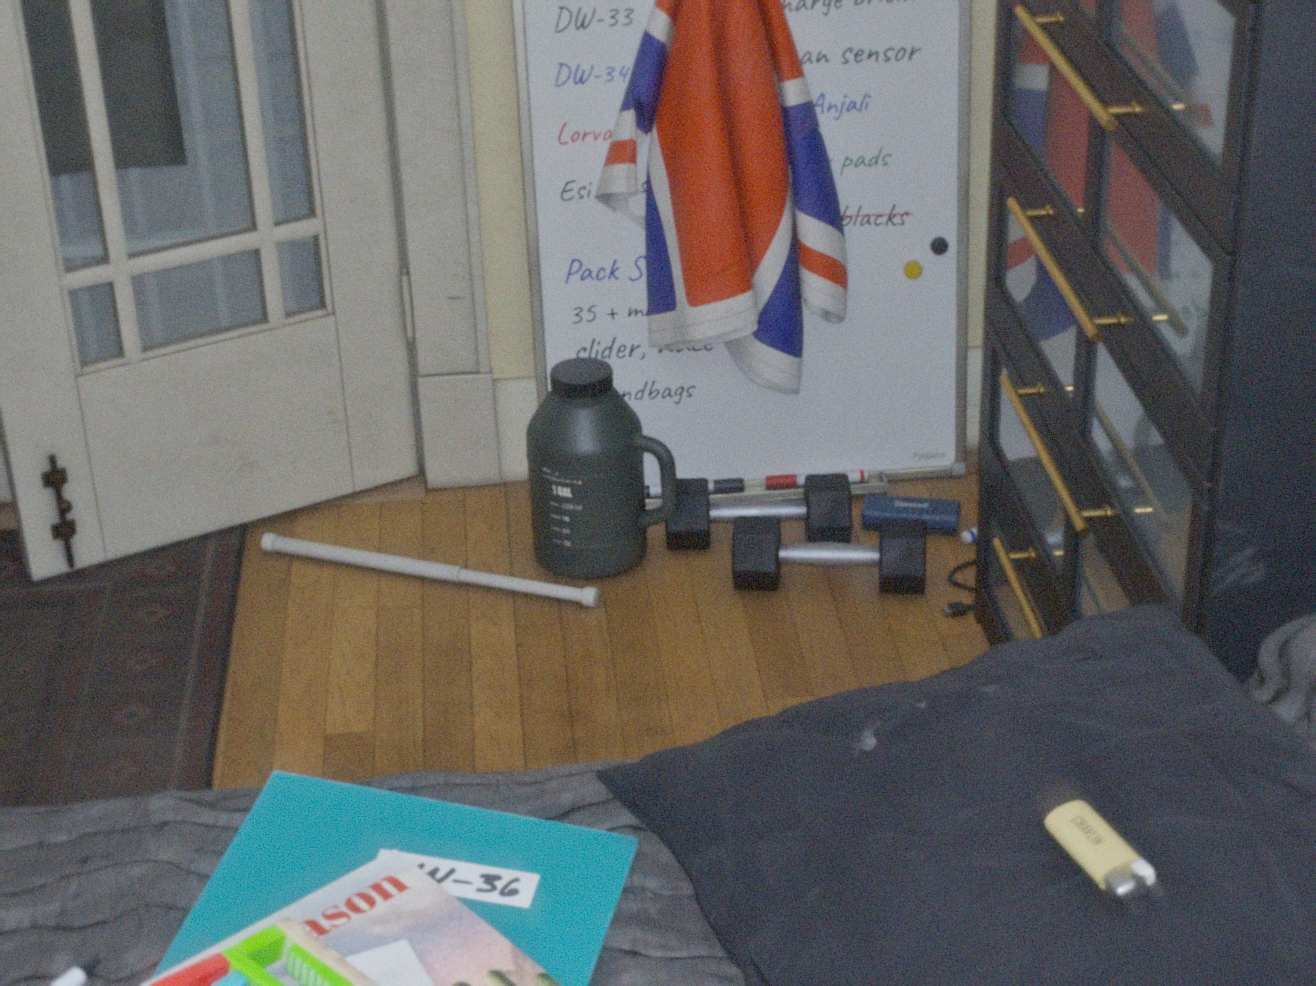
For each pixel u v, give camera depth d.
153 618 2.906
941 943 1.177
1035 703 1.319
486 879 1.404
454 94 2.938
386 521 3.120
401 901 1.376
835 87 2.956
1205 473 1.795
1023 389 2.313
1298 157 1.651
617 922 1.397
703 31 2.824
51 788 2.590
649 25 2.864
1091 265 2.090
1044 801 1.238
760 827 1.323
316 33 2.869
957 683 1.367
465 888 1.396
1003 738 1.294
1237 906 1.136
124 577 3.000
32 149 2.750
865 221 3.029
